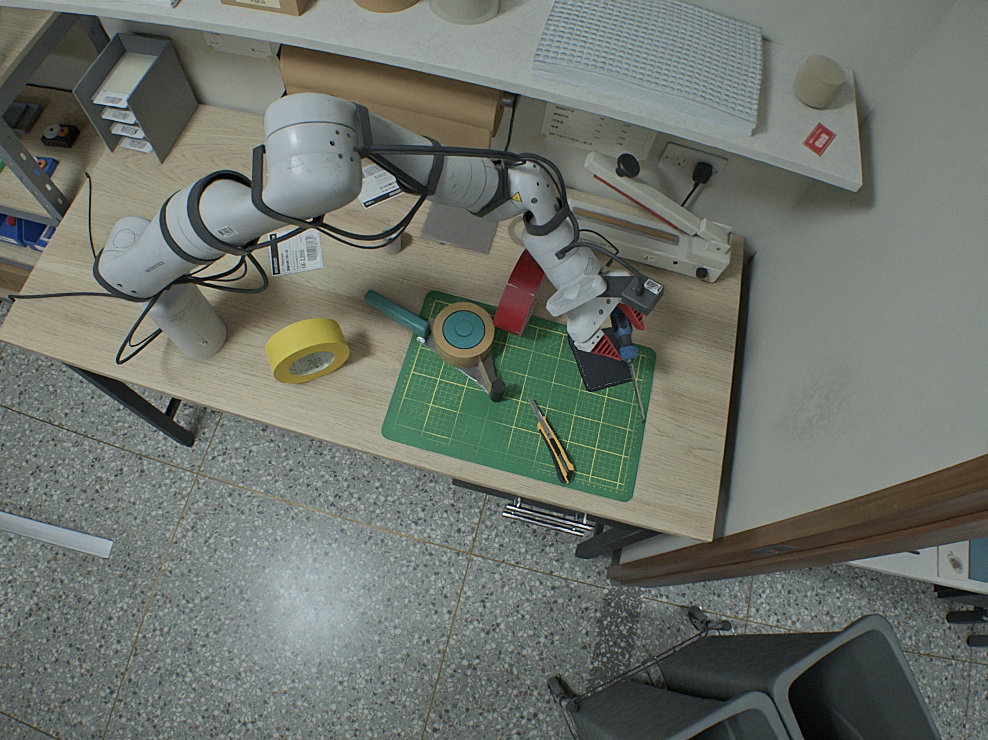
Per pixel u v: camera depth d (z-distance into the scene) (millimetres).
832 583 1904
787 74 840
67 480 1834
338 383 1093
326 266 1178
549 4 850
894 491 649
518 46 810
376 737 1646
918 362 675
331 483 1909
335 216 1222
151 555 1777
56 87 1370
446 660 1742
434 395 1096
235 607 1746
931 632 1857
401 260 1195
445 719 1680
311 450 1943
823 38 832
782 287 1142
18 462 1838
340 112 568
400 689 1702
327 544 1839
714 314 1206
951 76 702
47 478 1829
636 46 782
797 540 848
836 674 1203
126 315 1108
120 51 1163
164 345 1092
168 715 1611
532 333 1156
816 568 1919
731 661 1291
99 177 1220
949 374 613
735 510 1095
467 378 1113
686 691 1489
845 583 1906
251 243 716
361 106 595
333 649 1728
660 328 1184
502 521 1908
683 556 1269
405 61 792
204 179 651
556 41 775
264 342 1110
